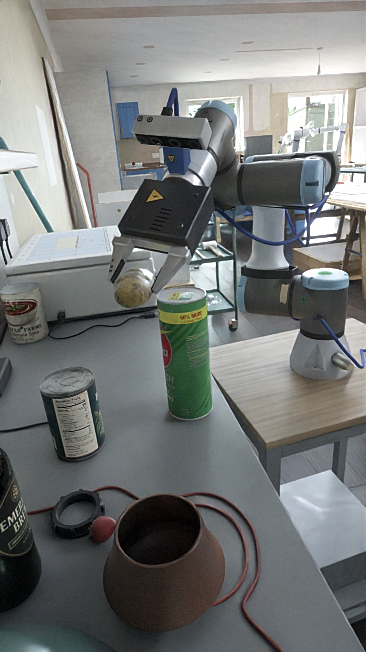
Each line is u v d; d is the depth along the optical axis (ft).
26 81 7.599
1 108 4.924
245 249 16.329
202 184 1.742
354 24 16.101
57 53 16.576
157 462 1.667
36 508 1.494
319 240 16.781
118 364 2.481
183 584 1.013
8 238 4.262
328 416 2.375
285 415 2.415
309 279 2.622
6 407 2.135
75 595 1.184
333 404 2.478
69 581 1.225
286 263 2.780
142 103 26.563
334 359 2.680
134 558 1.232
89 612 1.136
